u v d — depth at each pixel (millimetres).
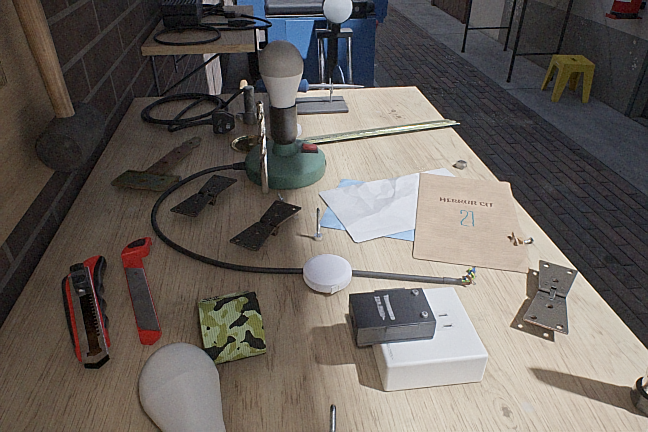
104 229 599
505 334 456
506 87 3506
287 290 506
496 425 377
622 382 411
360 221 610
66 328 461
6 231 471
